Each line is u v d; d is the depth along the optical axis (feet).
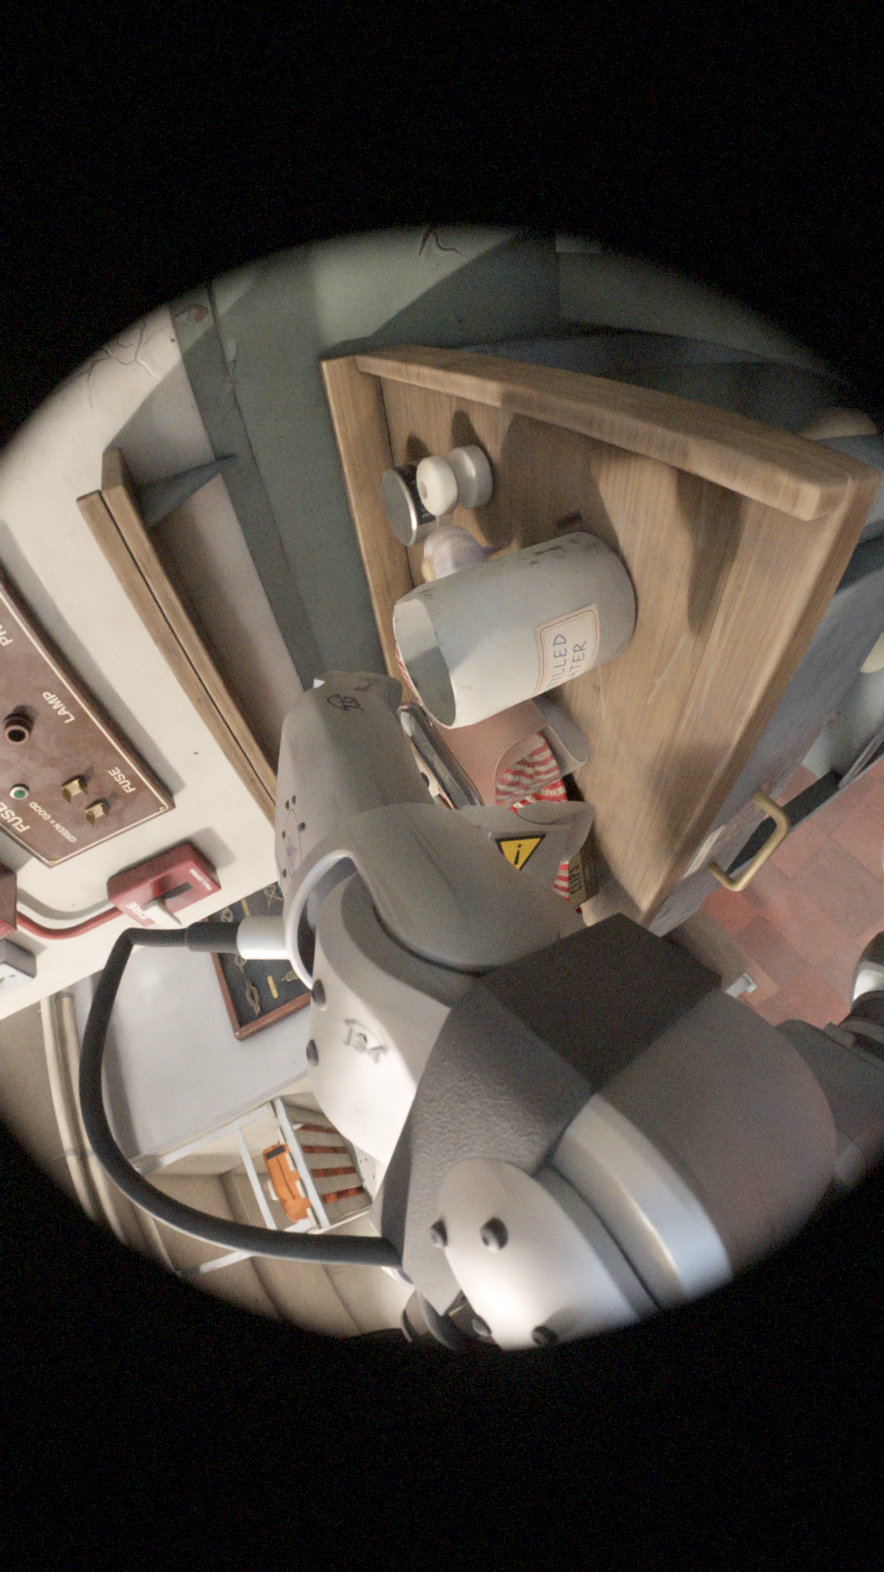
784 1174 0.172
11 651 1.229
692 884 1.544
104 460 1.020
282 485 1.399
